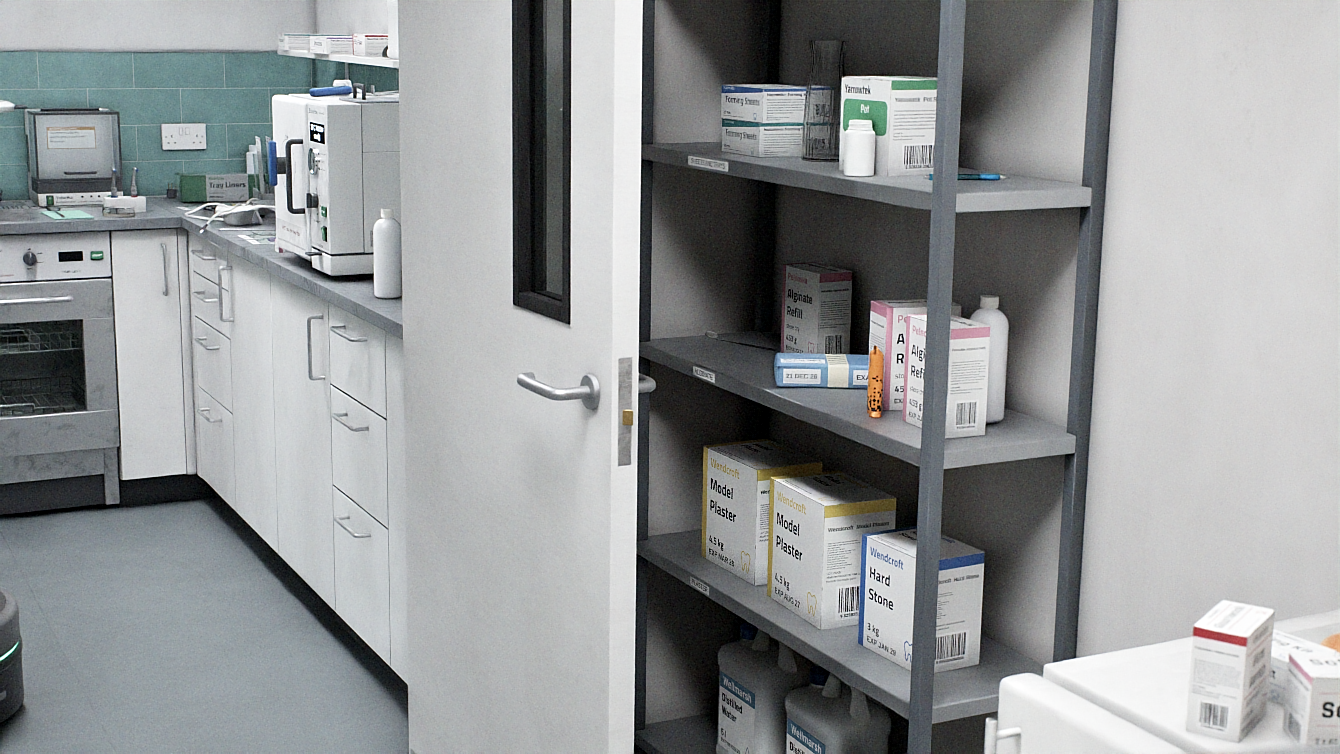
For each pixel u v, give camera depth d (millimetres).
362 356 4081
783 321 3376
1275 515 2456
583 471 2705
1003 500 2990
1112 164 2689
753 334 3589
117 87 5974
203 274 5429
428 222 3165
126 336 5554
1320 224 2346
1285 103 2382
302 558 4679
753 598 3233
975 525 3065
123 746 3891
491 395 2987
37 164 5683
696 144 3434
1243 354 2484
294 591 4921
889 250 3229
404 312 3307
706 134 3547
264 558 5208
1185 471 2603
